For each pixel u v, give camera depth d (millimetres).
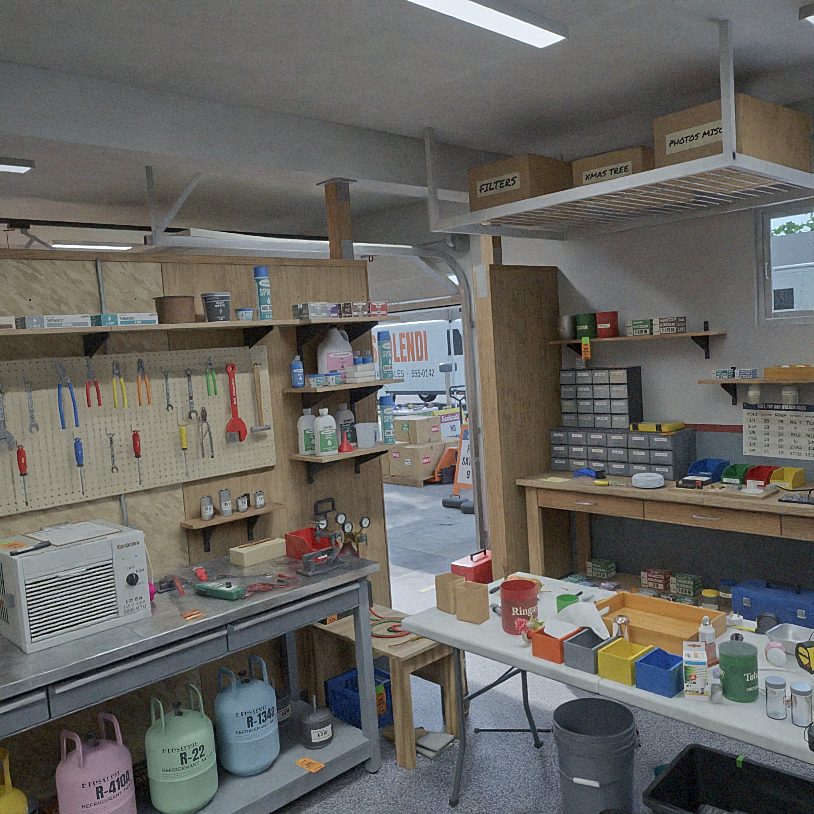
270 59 2894
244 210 5862
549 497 4656
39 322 2641
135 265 3118
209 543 3349
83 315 2742
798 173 3308
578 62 3158
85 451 2962
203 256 3322
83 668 2319
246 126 3412
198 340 3316
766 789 2500
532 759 3225
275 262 3577
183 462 3246
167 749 2671
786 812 2457
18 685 2193
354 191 5441
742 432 4343
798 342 4074
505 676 3152
